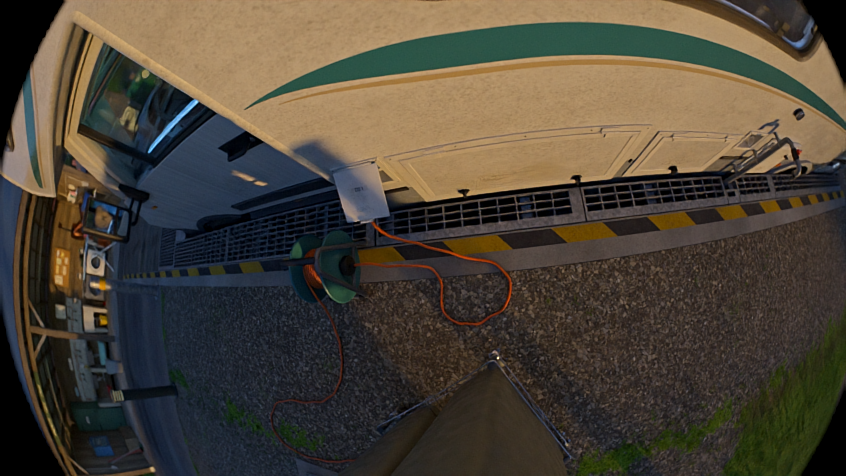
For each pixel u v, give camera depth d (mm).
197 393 1446
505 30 356
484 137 705
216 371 1394
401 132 661
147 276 2026
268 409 1219
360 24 331
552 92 511
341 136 648
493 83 494
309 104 506
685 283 807
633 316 860
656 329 817
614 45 346
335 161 773
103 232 629
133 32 145
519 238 1046
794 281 500
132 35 148
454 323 1053
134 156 629
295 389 1191
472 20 339
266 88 426
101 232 615
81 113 250
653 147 696
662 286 842
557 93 513
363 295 1103
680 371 736
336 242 1014
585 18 304
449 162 831
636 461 691
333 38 349
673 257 845
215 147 751
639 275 882
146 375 1870
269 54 346
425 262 1131
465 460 300
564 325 937
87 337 1673
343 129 619
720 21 173
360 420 1071
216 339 1431
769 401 412
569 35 348
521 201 1102
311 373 1181
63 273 1916
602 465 742
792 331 443
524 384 932
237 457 1237
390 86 490
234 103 438
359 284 1193
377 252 1197
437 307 1083
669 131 591
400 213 1217
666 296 828
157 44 205
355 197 838
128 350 2219
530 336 965
